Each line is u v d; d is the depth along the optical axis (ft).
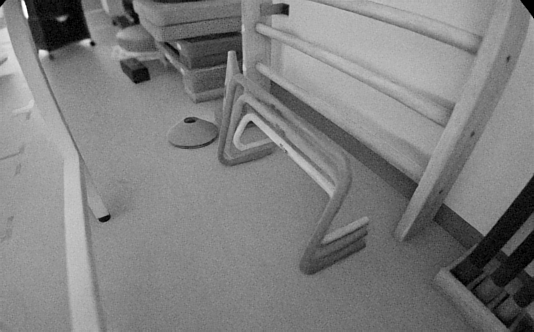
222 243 2.324
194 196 2.714
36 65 1.497
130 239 2.339
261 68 3.615
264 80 3.932
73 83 4.780
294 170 3.016
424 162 2.443
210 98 4.133
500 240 1.614
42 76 1.552
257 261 2.206
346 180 1.530
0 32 10.229
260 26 3.287
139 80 4.645
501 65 1.327
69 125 3.692
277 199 2.700
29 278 2.040
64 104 4.171
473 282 1.891
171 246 2.296
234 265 2.178
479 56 1.307
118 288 2.020
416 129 2.399
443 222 2.445
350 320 1.883
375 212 2.595
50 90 1.657
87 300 1.202
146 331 1.808
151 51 5.537
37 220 2.466
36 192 2.736
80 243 1.421
